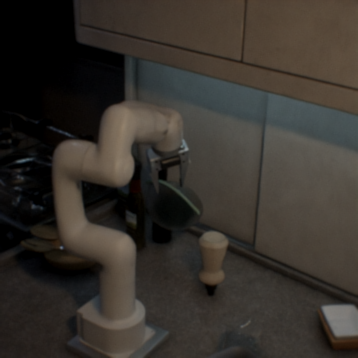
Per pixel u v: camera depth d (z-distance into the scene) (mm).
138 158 2041
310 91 1303
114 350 1410
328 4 1214
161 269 1760
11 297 1629
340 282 1650
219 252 1568
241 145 1744
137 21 1555
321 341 1504
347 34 1209
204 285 1697
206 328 1537
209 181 1868
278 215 1712
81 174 1260
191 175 1909
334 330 1464
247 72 1390
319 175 1583
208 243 1563
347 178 1533
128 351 1420
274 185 1687
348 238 1589
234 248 1839
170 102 1866
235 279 1725
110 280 1353
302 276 1710
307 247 1683
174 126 1426
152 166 1526
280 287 1697
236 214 1841
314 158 1576
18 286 1673
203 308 1607
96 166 1236
